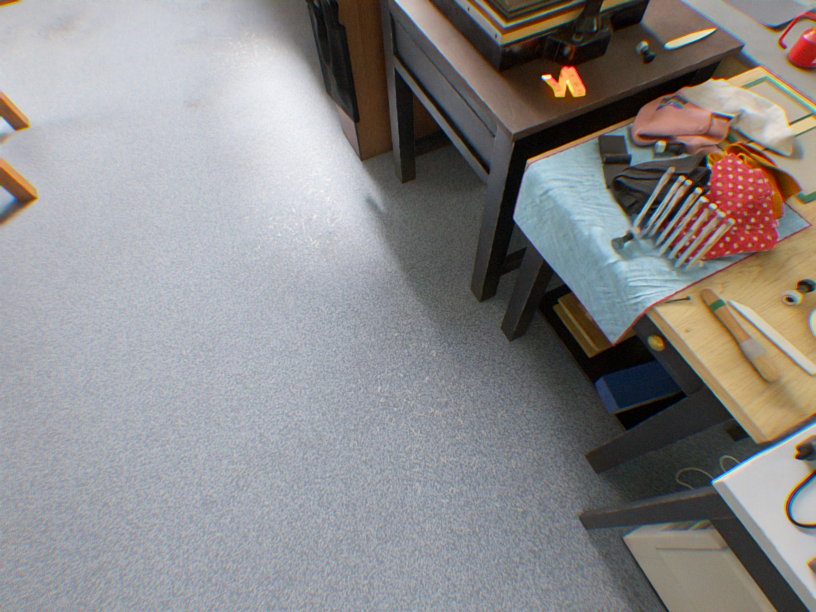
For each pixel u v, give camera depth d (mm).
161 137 2096
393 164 1963
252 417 1452
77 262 1771
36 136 2130
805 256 778
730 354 699
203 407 1474
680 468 1335
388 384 1489
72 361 1569
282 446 1405
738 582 827
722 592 889
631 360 1289
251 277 1709
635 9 1035
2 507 1349
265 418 1449
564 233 873
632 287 764
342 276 1697
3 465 1408
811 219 815
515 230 1771
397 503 1316
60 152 2072
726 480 613
